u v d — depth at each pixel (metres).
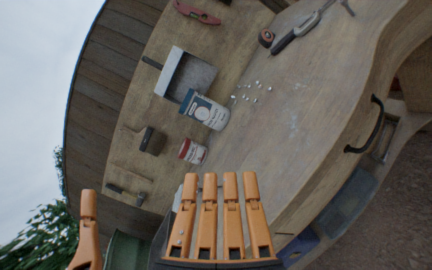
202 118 0.619
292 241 0.556
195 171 0.772
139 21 0.644
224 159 0.508
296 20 0.436
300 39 0.373
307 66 0.307
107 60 0.677
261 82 0.500
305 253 0.593
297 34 0.373
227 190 0.128
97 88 0.715
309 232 0.619
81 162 0.835
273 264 0.061
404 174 0.433
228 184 0.133
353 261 0.450
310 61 0.303
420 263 0.362
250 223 0.101
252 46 0.704
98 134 0.804
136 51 0.694
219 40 0.670
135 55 0.698
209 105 0.611
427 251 0.360
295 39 0.399
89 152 0.827
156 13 0.646
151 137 0.752
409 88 0.320
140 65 0.648
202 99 0.605
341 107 0.196
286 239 0.342
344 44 0.219
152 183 0.804
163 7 0.638
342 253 0.519
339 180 0.293
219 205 0.402
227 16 0.635
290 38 0.408
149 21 0.652
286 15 0.535
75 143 0.787
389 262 0.388
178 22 0.611
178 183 0.912
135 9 0.614
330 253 0.597
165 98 0.655
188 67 0.656
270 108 0.382
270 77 0.453
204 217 0.108
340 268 0.475
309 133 0.237
